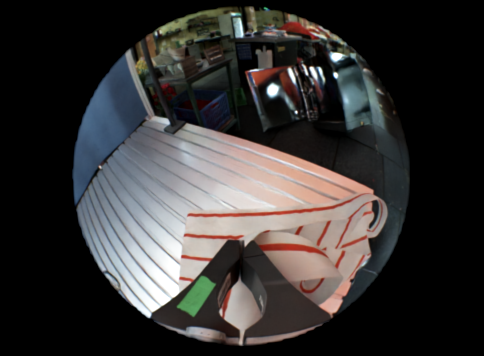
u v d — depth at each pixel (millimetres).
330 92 1093
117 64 342
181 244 280
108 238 297
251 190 336
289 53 2145
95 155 447
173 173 392
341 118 1113
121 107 466
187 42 3397
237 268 96
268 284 73
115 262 250
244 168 373
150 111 580
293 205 305
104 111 398
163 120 564
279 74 1283
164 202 341
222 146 425
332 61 894
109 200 377
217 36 3899
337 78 949
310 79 1248
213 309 55
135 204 345
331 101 1137
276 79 1294
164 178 384
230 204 323
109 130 459
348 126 1096
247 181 351
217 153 429
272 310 55
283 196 319
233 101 1386
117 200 359
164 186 384
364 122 1135
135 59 1257
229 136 446
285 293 66
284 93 1352
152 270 247
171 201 341
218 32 4029
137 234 296
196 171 397
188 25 3078
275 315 52
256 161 381
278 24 3834
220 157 402
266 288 70
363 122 1102
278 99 1359
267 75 1265
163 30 2565
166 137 489
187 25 3056
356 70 960
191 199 339
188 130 494
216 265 87
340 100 1028
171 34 2897
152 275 240
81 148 362
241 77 2385
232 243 110
